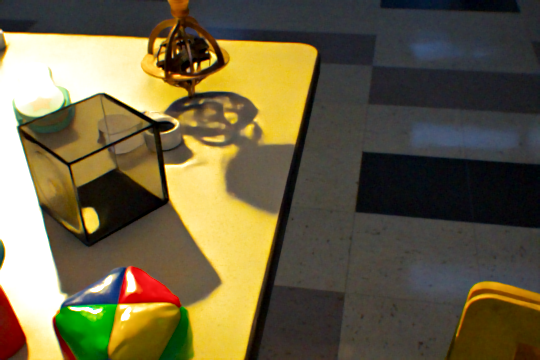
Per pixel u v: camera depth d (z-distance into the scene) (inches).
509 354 24.55
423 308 56.36
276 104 26.26
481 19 109.31
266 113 25.68
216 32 108.78
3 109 26.74
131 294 14.46
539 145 76.90
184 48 25.19
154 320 13.93
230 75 28.58
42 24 114.60
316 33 106.92
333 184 71.91
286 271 60.77
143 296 14.41
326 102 87.44
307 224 66.35
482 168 73.42
